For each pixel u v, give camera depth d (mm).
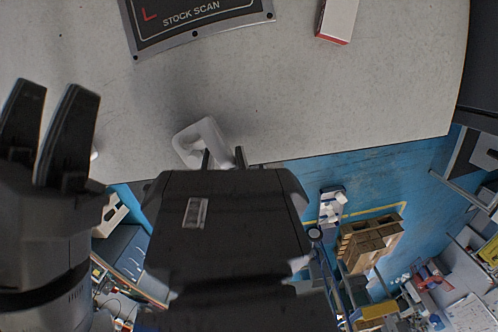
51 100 175
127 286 1281
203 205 80
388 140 191
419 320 2258
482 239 1369
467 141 787
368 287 2750
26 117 63
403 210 1473
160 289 2369
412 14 111
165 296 2423
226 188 89
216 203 83
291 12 130
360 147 199
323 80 162
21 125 61
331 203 1369
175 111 187
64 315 53
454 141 1022
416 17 112
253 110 184
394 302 1142
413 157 1140
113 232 1614
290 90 170
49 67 149
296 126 191
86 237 78
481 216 1449
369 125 183
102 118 192
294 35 141
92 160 226
